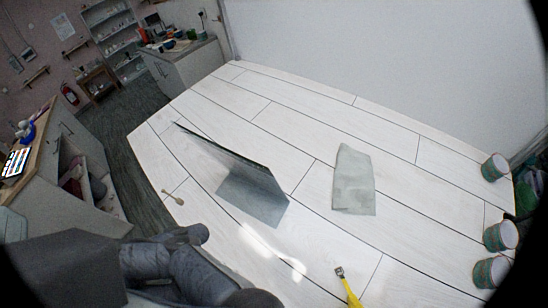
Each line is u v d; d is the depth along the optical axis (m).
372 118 0.614
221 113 0.761
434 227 0.311
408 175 0.434
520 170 0.567
